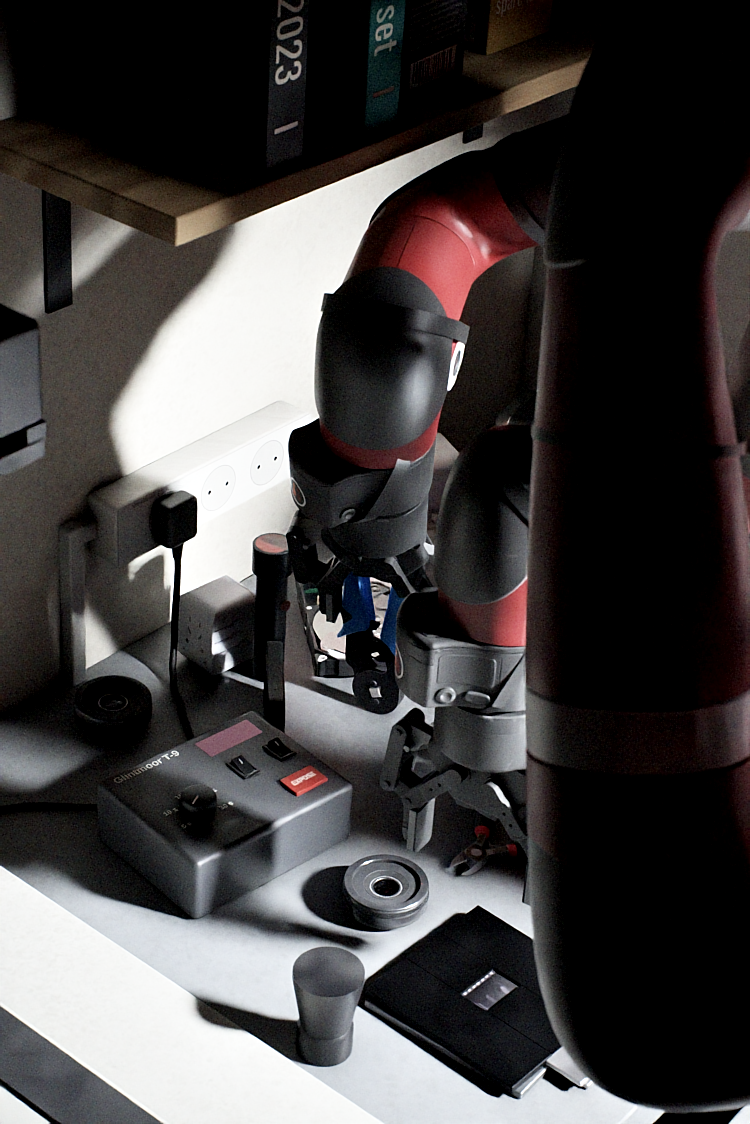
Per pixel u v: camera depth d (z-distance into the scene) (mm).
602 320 929
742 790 978
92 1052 1395
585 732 961
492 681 1341
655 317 920
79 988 1444
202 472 1755
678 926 964
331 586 1669
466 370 2079
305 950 1519
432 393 1464
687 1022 969
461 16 1580
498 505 1272
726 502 951
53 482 1673
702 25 924
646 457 931
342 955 1418
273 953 1514
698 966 965
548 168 1463
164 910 1546
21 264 1553
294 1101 1369
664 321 921
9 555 1666
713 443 942
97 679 1739
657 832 960
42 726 1721
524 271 2091
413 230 1498
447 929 1528
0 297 1549
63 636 1750
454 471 1302
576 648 958
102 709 1711
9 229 1530
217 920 1540
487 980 1489
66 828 1617
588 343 936
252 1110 1360
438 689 1347
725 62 915
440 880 1590
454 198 1512
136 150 1448
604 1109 1407
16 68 1476
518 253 2070
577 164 939
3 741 1702
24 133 1463
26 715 1733
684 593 944
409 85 1555
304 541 1645
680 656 948
